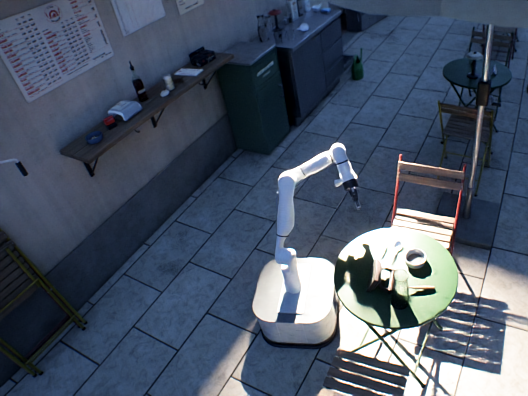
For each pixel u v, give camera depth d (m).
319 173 3.801
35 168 2.345
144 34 2.900
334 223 3.292
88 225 2.758
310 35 4.115
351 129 4.329
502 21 1.088
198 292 2.849
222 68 3.618
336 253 3.049
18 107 2.193
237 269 2.994
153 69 3.045
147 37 2.931
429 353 2.376
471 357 2.326
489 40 2.292
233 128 4.022
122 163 2.944
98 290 2.903
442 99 4.669
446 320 2.538
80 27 2.433
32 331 2.472
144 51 2.933
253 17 4.032
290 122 4.531
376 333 2.053
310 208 3.450
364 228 3.224
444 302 1.857
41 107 2.314
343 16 7.150
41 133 2.343
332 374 1.870
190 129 3.545
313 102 4.505
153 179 3.236
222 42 3.698
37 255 2.443
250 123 3.880
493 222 3.073
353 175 2.191
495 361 2.290
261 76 3.665
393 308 1.858
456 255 2.939
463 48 5.734
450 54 5.602
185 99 3.420
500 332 2.432
